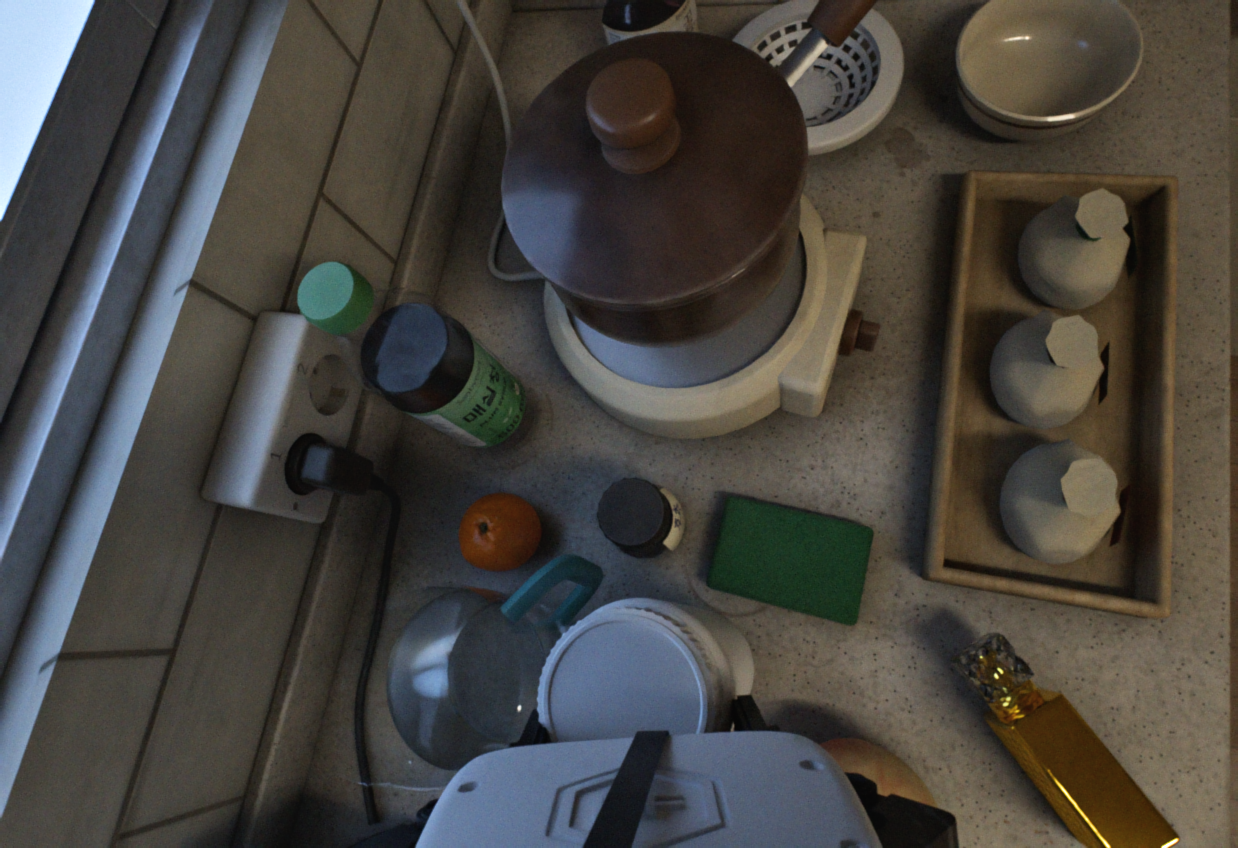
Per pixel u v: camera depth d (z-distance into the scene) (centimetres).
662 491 48.0
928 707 44.7
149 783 40.4
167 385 38.2
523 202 36.9
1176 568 43.6
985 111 49.4
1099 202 43.2
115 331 37.9
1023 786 42.5
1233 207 80.0
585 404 55.4
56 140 36.6
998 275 50.1
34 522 35.2
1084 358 41.0
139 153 39.0
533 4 67.3
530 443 55.6
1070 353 41.4
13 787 33.1
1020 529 43.0
